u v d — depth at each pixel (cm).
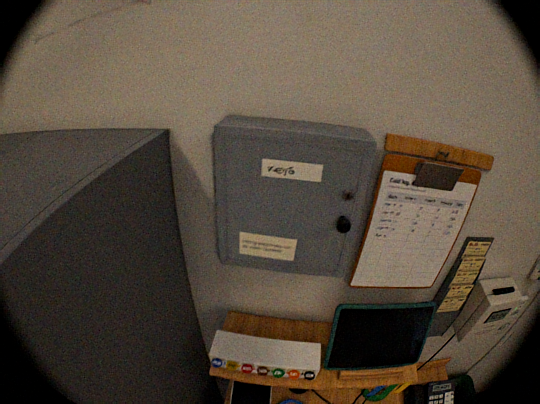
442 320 58.2
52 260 21.0
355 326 51.4
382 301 61.8
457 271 53.0
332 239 45.5
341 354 51.5
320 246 46.5
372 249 51.4
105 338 29.5
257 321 66.9
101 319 29.3
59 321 20.6
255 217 45.4
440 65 35.8
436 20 32.1
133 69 43.1
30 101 48.1
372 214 47.9
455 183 41.6
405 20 33.5
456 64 34.9
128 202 37.2
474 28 30.5
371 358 50.9
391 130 42.8
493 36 29.9
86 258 27.3
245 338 55.5
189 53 41.0
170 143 49.3
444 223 46.5
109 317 31.3
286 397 73.8
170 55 41.4
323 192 41.7
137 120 47.9
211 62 41.5
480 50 32.2
